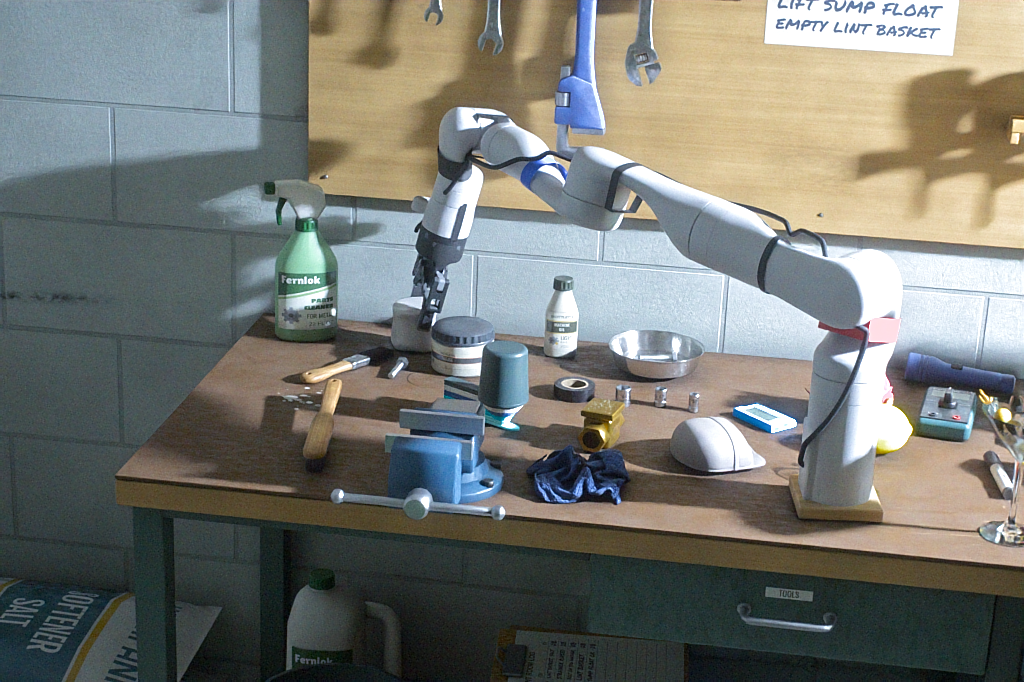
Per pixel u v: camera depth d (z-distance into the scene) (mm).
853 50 2799
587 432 2573
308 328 2964
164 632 2562
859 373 2339
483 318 3050
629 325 3015
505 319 3045
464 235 2870
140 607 2555
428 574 3218
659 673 2992
